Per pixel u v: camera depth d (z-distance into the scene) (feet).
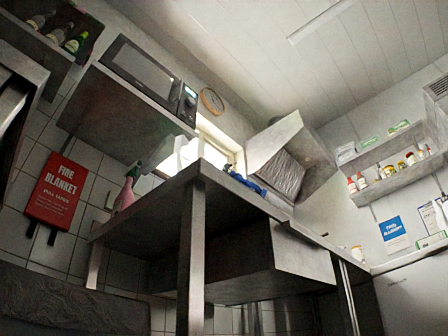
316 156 8.367
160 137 3.421
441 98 4.156
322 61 7.135
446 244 3.210
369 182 6.973
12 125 1.398
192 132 3.330
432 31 5.848
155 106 2.955
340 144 8.382
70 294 0.867
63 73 2.833
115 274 2.899
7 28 2.189
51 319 0.748
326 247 2.699
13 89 0.990
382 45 6.515
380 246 5.876
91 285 2.357
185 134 3.394
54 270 2.324
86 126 3.184
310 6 5.786
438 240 3.614
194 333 1.133
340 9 5.606
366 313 5.254
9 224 2.132
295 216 8.382
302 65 7.278
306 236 2.369
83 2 4.728
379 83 7.655
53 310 0.774
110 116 3.078
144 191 3.947
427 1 5.125
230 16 6.081
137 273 3.153
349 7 5.698
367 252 6.064
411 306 3.252
